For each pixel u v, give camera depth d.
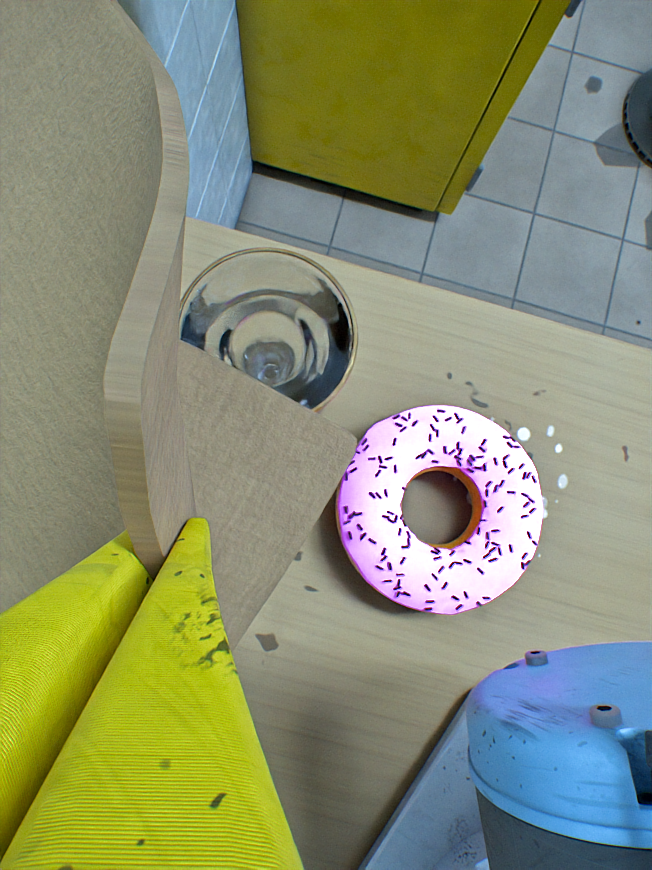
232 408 0.228
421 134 1.035
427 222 1.317
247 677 0.322
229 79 0.942
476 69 0.864
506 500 0.308
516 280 1.313
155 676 0.063
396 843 0.306
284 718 0.321
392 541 0.301
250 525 0.241
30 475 0.156
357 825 0.316
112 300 0.135
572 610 0.336
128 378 0.068
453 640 0.330
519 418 0.348
